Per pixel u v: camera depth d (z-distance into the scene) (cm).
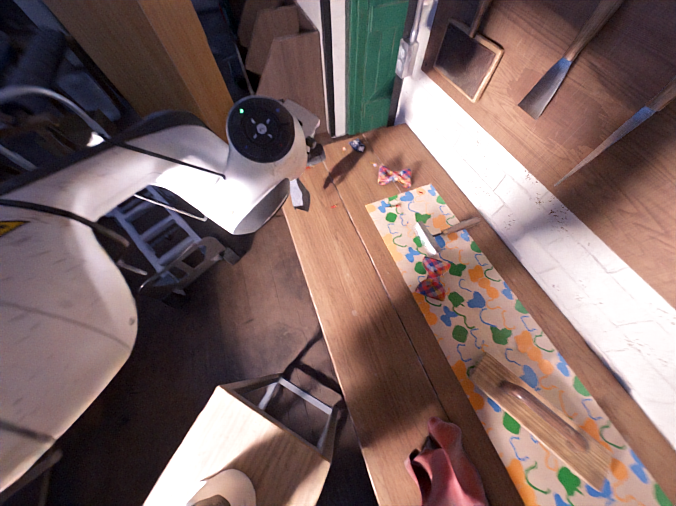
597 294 52.7
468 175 77.4
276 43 159.4
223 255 149.0
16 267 12.6
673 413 46.9
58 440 122.8
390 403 53.5
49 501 111.8
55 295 12.8
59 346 12.1
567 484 46.2
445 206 79.0
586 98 42.1
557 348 57.7
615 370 54.4
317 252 72.4
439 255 70.5
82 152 19.8
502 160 64.0
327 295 65.9
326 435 74.9
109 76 182.5
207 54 178.1
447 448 45.4
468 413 52.2
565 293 59.6
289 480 56.5
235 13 279.4
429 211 78.2
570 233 53.9
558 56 43.9
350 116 212.2
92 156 20.1
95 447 120.9
